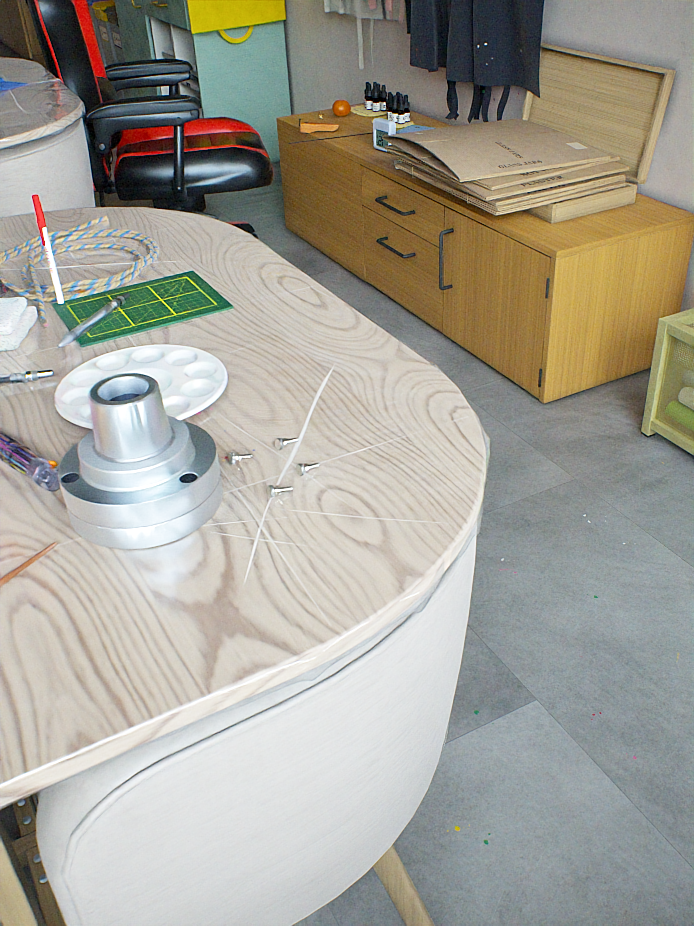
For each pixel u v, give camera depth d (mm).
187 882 659
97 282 1126
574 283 2146
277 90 4055
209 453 726
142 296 1093
